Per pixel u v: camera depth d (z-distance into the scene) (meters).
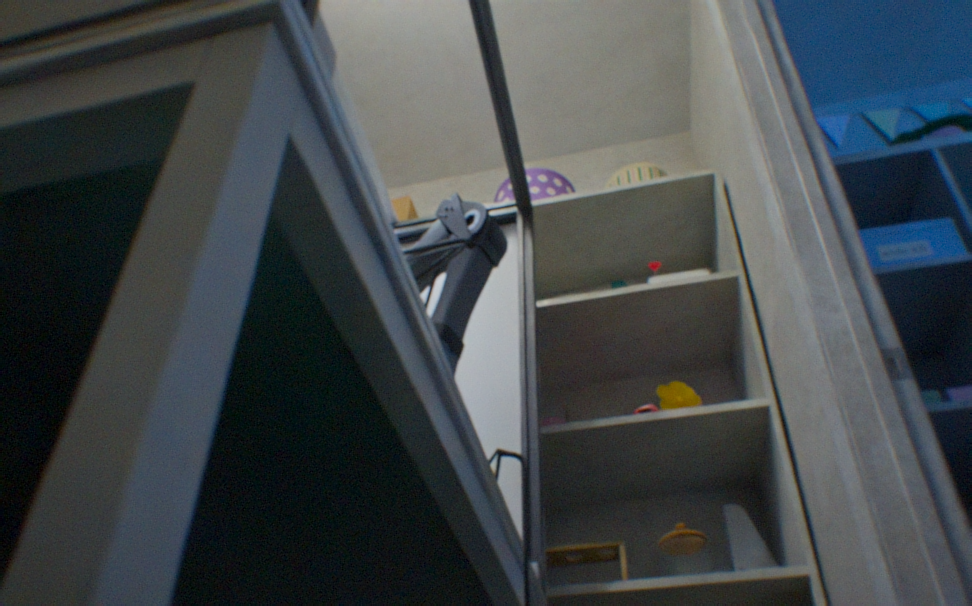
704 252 2.315
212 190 0.375
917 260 1.801
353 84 2.585
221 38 0.464
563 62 2.522
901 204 2.105
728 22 1.806
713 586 1.474
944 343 1.988
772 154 1.528
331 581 1.172
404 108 2.659
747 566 1.709
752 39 1.749
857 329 1.246
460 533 0.924
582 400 2.197
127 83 0.460
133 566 0.280
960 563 1.021
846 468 1.166
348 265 0.560
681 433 1.734
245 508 0.977
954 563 1.022
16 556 0.275
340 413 0.803
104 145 0.476
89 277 0.639
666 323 2.003
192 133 0.410
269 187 0.430
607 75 2.560
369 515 0.993
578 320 1.993
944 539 1.032
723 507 1.798
